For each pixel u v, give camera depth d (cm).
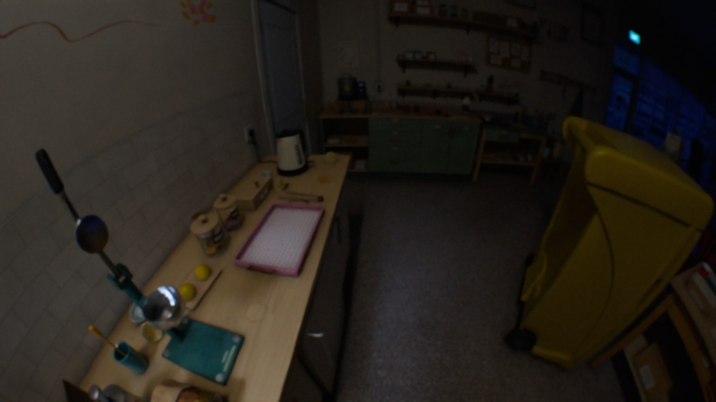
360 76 283.4
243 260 70.4
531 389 77.6
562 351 81.3
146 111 59.2
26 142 19.7
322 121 278.5
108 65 39.9
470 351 110.4
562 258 84.1
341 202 137.4
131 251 54.6
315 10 237.1
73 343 26.2
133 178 56.3
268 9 131.1
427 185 285.2
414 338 124.9
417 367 108.0
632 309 45.7
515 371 90.9
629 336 50.6
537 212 219.2
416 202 254.4
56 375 16.5
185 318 48.8
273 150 164.0
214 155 100.0
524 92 252.1
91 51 32.6
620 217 48.5
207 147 94.4
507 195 254.3
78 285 33.4
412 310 142.9
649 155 43.5
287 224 86.3
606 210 52.7
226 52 98.1
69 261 31.9
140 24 46.2
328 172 123.9
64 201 21.2
